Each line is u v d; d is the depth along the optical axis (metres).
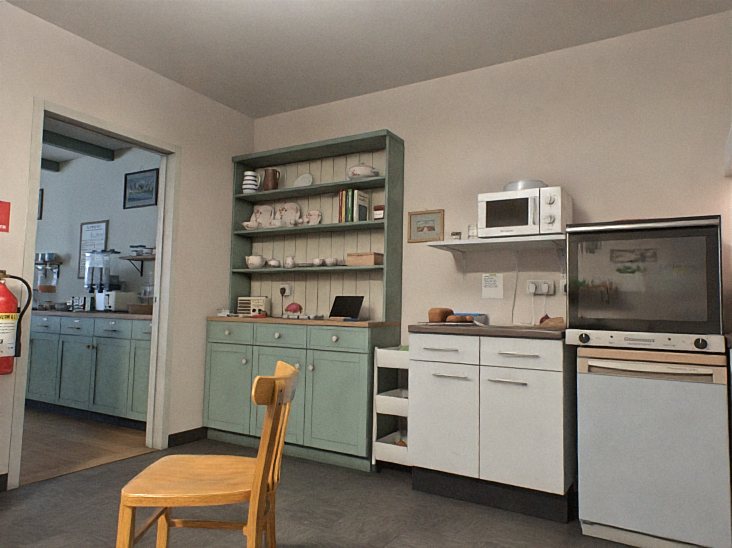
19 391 2.788
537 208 2.734
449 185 3.422
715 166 2.678
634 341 2.251
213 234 3.965
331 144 3.623
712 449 2.087
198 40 3.104
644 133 2.855
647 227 2.211
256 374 3.585
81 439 3.772
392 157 3.453
